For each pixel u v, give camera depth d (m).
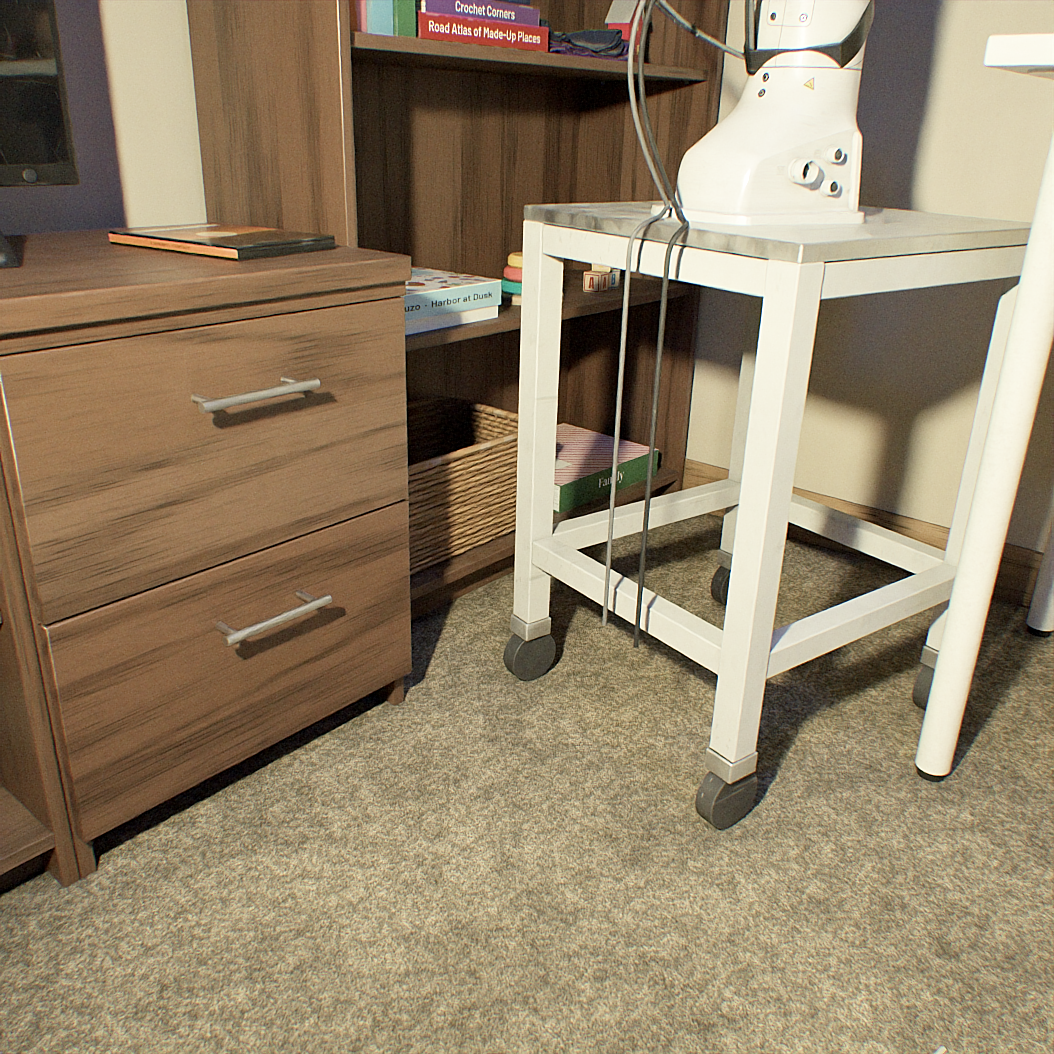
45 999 0.803
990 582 1.007
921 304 1.507
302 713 1.071
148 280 0.808
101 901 0.904
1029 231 0.979
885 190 1.495
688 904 0.922
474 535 1.468
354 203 1.096
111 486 0.824
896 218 1.039
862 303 1.566
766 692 1.272
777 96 0.950
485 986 0.828
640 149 1.707
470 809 1.040
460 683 1.271
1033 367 0.918
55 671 0.831
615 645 1.375
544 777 1.094
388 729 1.171
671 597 1.520
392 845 0.985
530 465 1.158
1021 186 1.374
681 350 1.766
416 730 1.171
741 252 0.835
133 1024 0.784
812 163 0.932
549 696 1.248
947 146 1.422
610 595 1.087
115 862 0.951
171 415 0.850
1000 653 1.385
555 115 1.717
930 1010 0.818
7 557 0.791
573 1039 0.782
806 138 0.937
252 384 0.905
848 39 0.922
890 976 0.850
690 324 1.739
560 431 1.889
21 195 1.103
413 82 1.458
